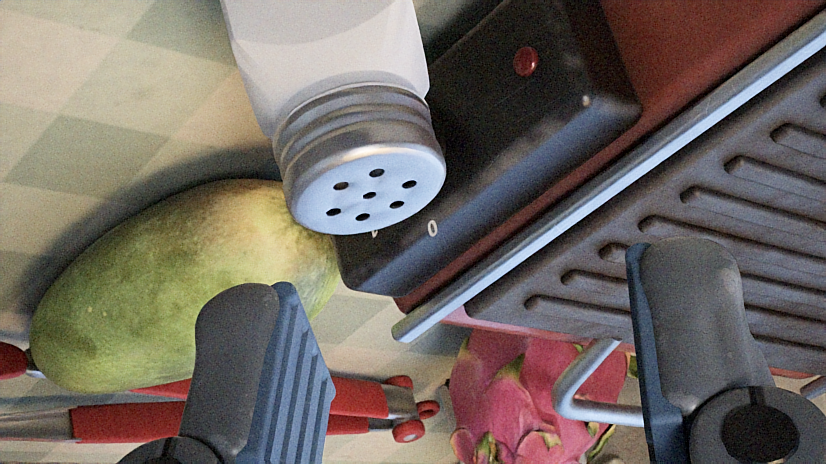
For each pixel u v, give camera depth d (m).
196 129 0.473
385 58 0.344
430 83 0.430
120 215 0.507
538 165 0.407
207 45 0.436
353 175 0.335
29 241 0.507
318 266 0.468
